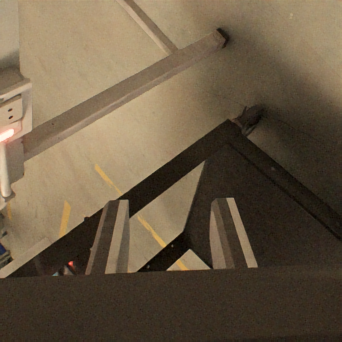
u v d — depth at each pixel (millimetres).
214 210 166
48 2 1770
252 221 1234
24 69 2335
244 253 136
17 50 547
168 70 1066
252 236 1277
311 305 102
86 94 1986
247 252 137
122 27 1511
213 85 1347
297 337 94
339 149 1140
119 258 135
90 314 95
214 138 1094
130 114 1805
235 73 1252
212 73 1320
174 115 1585
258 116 1258
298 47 1056
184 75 1419
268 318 97
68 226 3489
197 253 1592
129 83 1007
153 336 91
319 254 1103
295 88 1131
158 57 1463
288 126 1222
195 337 92
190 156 1044
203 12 1209
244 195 1192
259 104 1254
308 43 1030
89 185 2621
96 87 1882
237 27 1154
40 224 4174
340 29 955
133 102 1736
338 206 1257
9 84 551
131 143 1941
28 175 3486
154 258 1531
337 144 1136
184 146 1652
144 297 101
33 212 4100
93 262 128
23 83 555
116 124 1942
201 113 1467
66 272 908
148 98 1644
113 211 159
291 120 1201
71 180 2806
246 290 105
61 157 2697
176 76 1451
